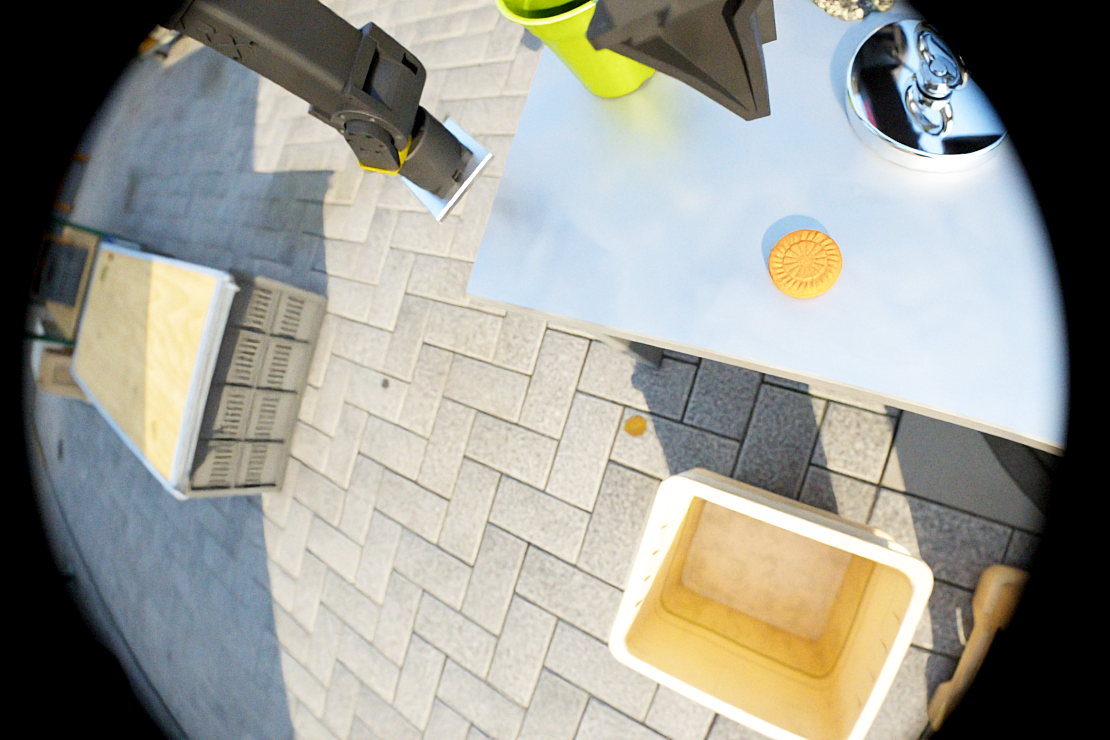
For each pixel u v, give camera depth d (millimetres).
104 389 1330
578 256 369
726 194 320
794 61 306
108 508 2021
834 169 288
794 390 746
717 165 326
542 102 406
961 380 242
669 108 348
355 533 1157
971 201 246
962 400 240
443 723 968
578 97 389
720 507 640
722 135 326
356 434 1196
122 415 1217
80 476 2320
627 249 350
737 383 785
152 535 1723
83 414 2375
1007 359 230
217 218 1754
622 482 855
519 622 917
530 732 872
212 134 1927
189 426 1007
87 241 2022
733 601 615
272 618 1281
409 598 1052
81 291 1932
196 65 2273
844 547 382
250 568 1358
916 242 261
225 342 1095
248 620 1339
